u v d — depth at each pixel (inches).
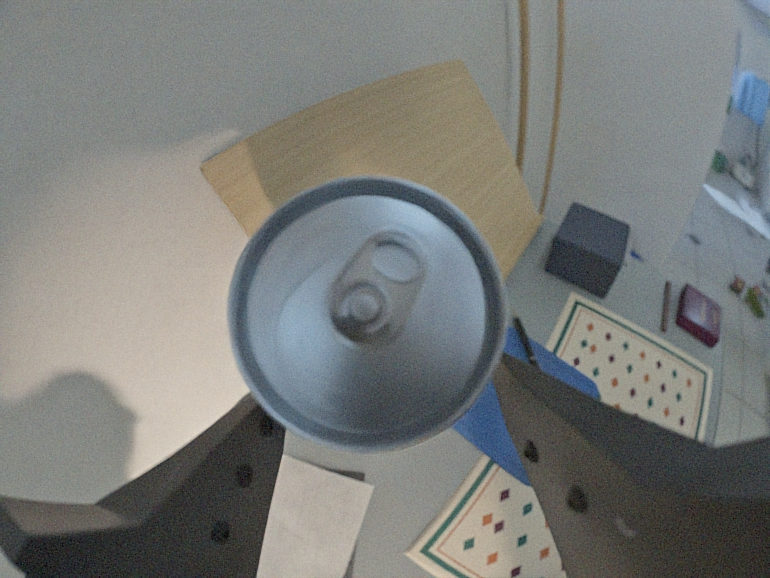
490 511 10.24
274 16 7.56
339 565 9.56
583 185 45.72
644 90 26.40
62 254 6.05
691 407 10.17
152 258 8.96
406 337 2.20
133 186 7.32
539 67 26.86
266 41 8.04
